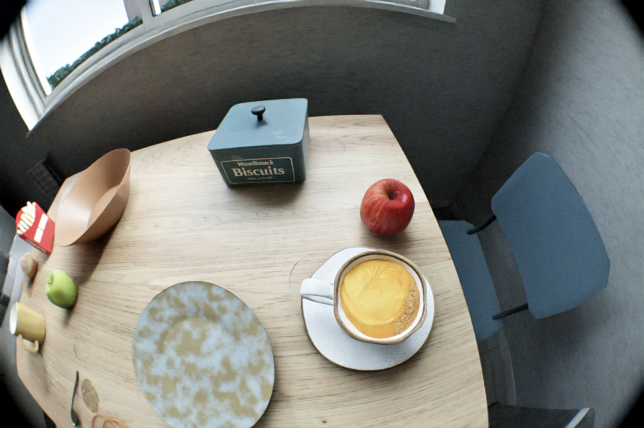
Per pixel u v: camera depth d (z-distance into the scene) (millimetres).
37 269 217
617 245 217
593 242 208
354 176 369
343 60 520
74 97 343
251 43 442
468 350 200
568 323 371
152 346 189
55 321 166
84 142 506
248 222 316
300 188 354
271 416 165
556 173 314
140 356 173
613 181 229
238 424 144
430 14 367
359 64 533
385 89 607
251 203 337
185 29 339
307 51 488
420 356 204
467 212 1067
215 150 285
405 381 188
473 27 394
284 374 197
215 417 149
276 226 312
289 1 342
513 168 693
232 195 348
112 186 366
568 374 278
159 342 197
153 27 362
